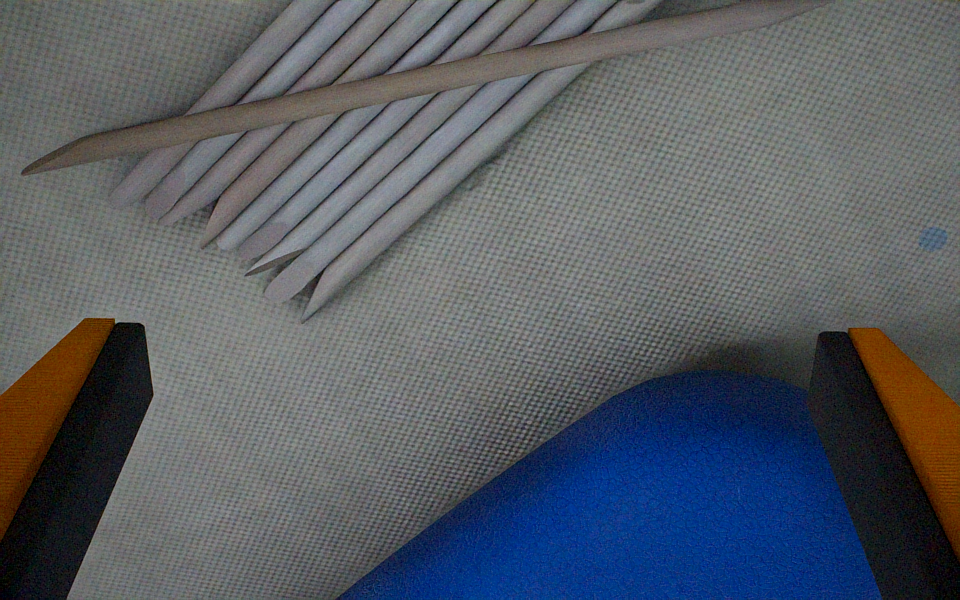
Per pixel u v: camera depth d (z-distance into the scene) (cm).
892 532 8.0
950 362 24.6
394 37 19.8
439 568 22.9
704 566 21.5
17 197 21.3
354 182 21.1
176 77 20.4
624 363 24.0
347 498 25.2
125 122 20.8
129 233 21.8
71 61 20.2
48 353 9.4
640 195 22.2
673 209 22.4
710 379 22.4
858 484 8.8
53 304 22.4
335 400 24.0
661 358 24.1
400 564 23.9
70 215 21.5
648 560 21.5
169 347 23.0
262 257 21.9
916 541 7.7
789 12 19.6
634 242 22.7
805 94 21.5
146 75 20.4
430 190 21.2
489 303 23.1
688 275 23.1
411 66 20.1
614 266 22.9
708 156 21.9
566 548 21.7
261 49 19.8
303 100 19.8
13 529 7.7
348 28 20.2
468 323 23.3
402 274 22.6
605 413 22.6
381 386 23.9
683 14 20.5
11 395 8.8
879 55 21.2
